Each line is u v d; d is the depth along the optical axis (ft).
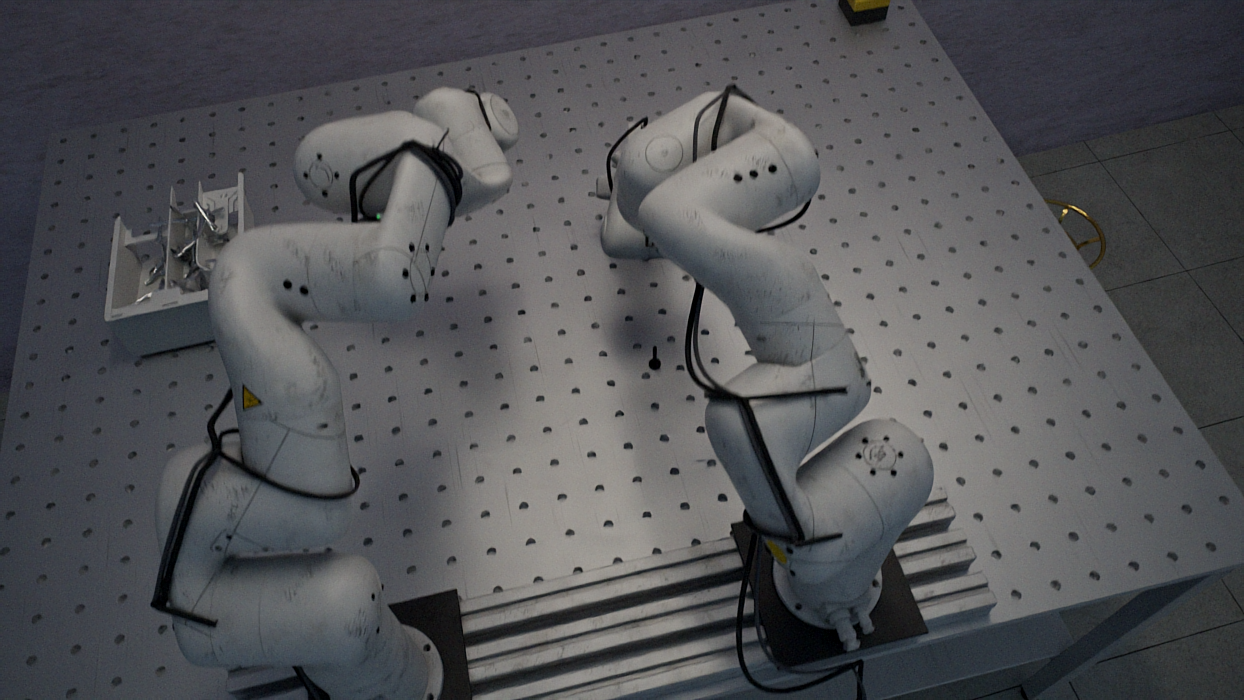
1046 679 5.594
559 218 4.897
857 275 4.614
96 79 5.545
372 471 4.112
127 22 5.312
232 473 2.513
